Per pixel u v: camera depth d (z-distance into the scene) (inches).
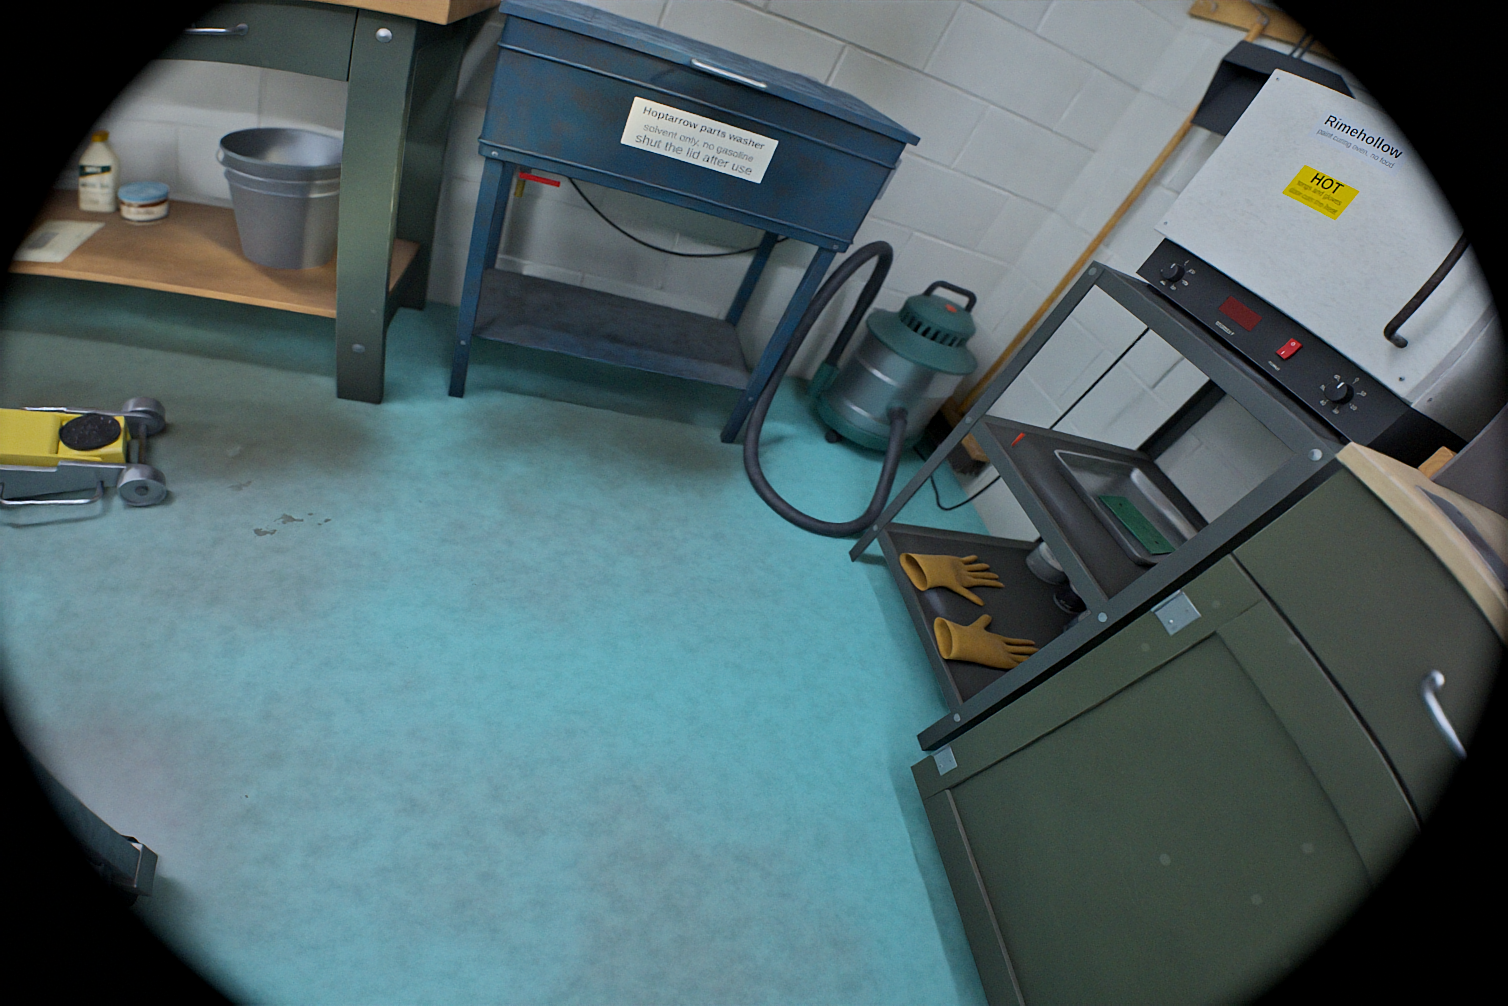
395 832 31.62
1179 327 33.98
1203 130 53.78
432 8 32.28
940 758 39.41
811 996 31.94
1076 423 63.99
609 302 68.19
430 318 67.66
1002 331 76.34
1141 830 26.91
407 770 34.24
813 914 35.55
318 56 34.38
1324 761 20.65
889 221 70.39
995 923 32.73
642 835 36.02
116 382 46.40
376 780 33.23
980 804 36.08
